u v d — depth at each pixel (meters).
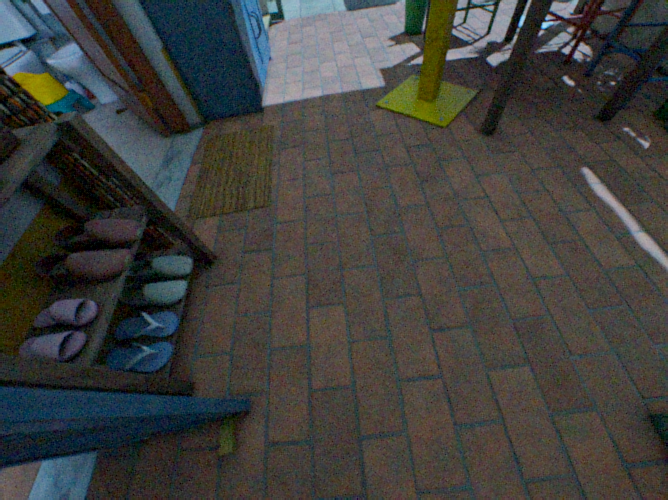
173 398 0.462
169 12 1.212
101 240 0.680
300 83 1.861
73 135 0.545
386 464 0.671
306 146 1.437
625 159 1.154
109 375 0.542
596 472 0.610
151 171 1.483
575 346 0.768
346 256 1.032
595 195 1.062
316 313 0.919
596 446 0.637
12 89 0.559
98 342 0.567
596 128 1.288
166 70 1.376
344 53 2.072
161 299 0.857
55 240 0.688
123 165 0.651
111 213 0.788
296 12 2.847
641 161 1.138
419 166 1.260
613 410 0.673
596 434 0.650
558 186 1.108
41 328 0.587
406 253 1.009
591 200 1.051
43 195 0.679
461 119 1.433
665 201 1.009
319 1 3.000
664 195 1.025
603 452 0.629
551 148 1.245
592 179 1.110
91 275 0.624
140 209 0.781
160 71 1.376
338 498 0.645
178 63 1.405
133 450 0.746
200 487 0.682
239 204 1.245
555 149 1.235
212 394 0.809
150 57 1.314
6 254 0.599
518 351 0.781
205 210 1.246
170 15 1.222
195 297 1.004
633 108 1.349
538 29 0.936
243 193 1.279
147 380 0.642
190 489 0.681
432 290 0.919
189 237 0.913
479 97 1.538
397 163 1.286
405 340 0.839
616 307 0.817
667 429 0.612
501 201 1.096
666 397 0.674
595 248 0.933
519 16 1.783
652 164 1.121
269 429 0.742
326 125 1.533
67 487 0.706
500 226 1.030
